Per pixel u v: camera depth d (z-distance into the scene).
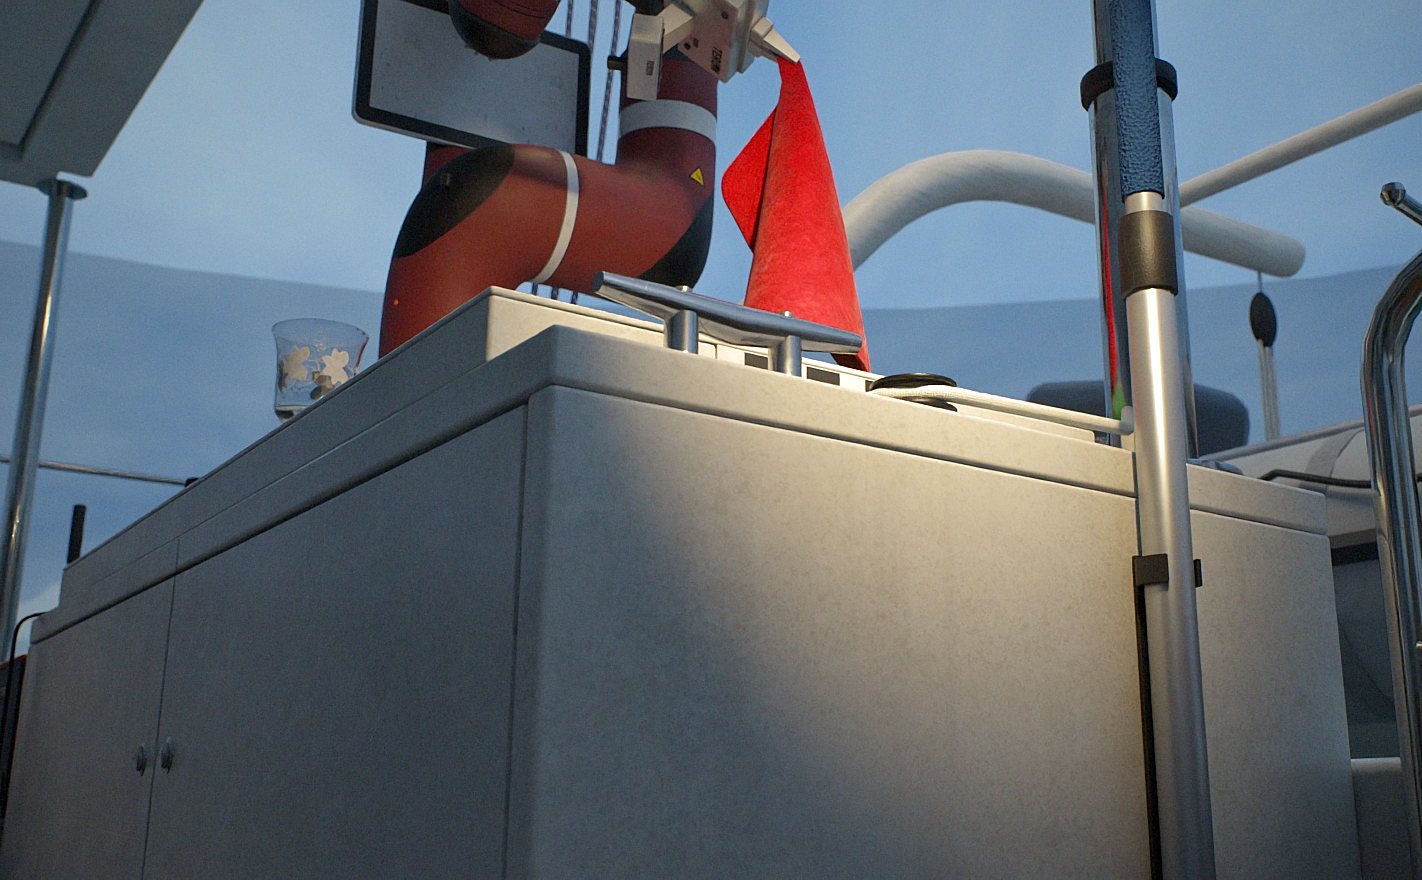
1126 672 0.857
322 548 0.903
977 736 0.780
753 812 0.690
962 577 0.798
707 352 0.832
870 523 0.769
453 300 1.390
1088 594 0.853
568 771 0.640
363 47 1.457
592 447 0.681
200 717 1.067
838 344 0.828
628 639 0.671
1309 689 0.954
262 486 1.043
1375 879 0.940
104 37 2.890
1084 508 0.866
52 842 1.425
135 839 1.166
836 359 1.173
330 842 0.814
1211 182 2.660
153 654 1.211
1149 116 0.928
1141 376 0.887
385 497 0.827
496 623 0.683
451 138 1.488
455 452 0.755
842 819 0.719
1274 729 0.925
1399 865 0.928
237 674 1.008
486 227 1.384
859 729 0.736
